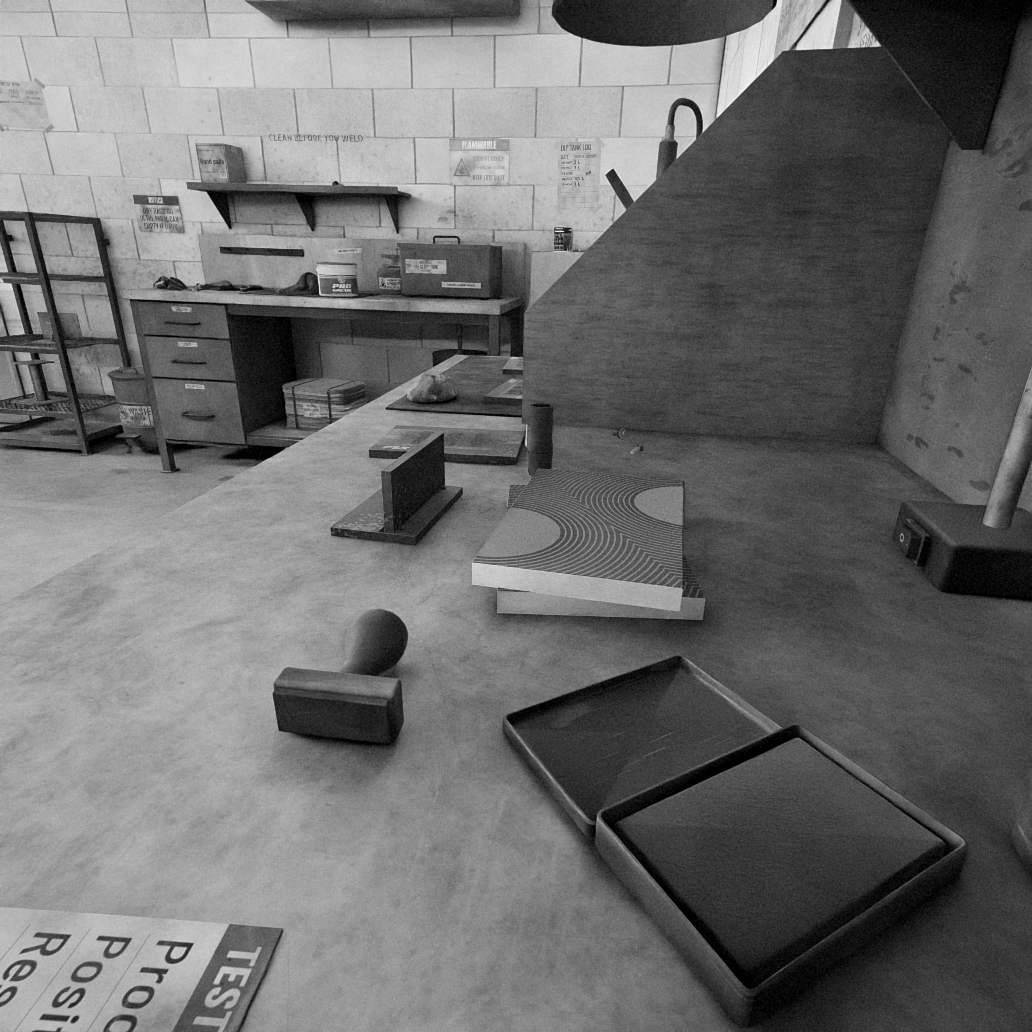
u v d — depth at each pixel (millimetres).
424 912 224
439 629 391
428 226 3471
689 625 401
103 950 211
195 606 410
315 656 362
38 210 3775
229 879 235
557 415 862
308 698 289
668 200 752
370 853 245
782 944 201
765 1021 196
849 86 690
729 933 203
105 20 3371
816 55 685
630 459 728
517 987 203
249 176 3525
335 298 3022
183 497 3147
